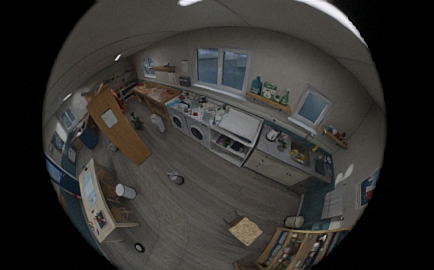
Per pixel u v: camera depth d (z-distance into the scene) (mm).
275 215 1140
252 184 1703
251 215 1236
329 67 480
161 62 2199
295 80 950
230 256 598
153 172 1792
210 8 383
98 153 1756
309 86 873
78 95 1222
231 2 271
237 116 1676
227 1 263
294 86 1009
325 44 256
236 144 1856
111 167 1600
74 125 1273
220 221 1191
